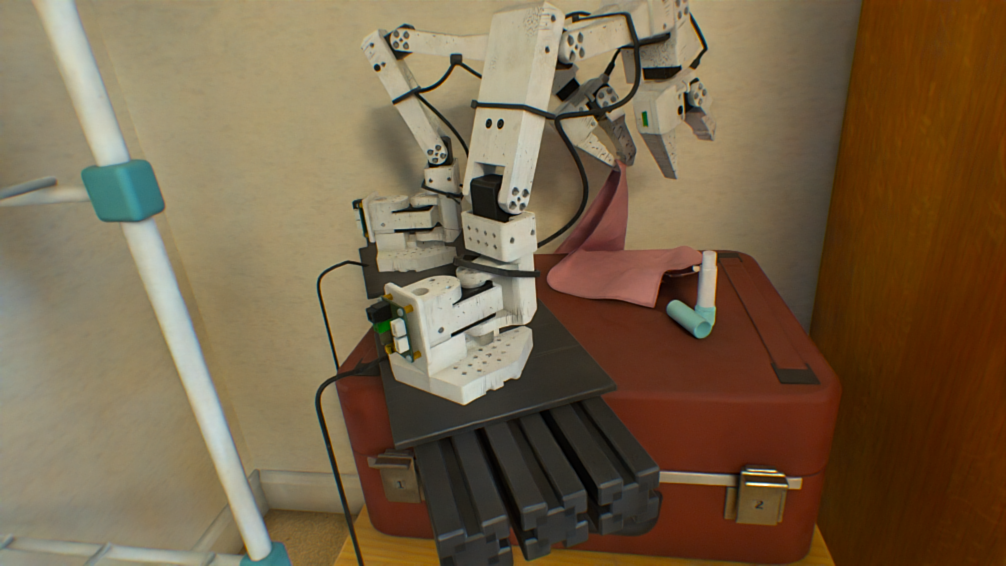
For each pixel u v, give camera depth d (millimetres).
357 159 846
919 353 537
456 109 790
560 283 652
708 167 768
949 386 491
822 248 789
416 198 610
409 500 516
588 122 566
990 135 435
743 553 494
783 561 490
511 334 428
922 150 527
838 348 722
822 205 764
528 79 360
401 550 547
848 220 687
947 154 489
